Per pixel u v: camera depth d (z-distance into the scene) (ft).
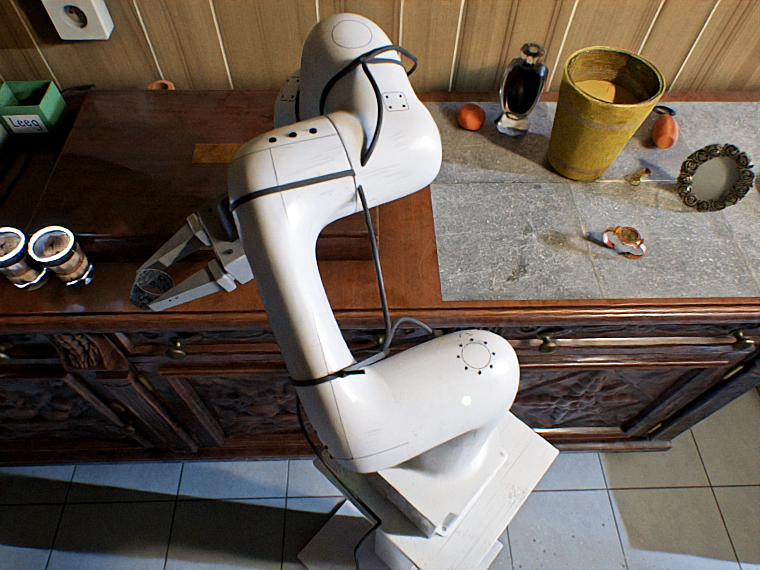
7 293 2.486
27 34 3.062
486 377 1.325
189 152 2.728
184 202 2.535
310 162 1.227
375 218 2.505
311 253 1.278
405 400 1.274
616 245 2.726
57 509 4.690
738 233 2.789
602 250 2.706
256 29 3.077
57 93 3.024
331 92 1.366
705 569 4.536
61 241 2.332
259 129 2.839
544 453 2.132
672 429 4.354
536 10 3.032
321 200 1.260
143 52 3.177
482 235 2.744
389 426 1.254
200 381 3.421
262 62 3.255
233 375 3.226
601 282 2.594
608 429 4.508
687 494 4.879
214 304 2.478
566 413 4.135
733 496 4.878
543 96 3.404
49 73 3.275
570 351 3.186
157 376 3.311
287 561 4.501
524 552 4.579
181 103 2.945
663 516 4.768
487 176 2.985
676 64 3.353
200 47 3.161
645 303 2.533
